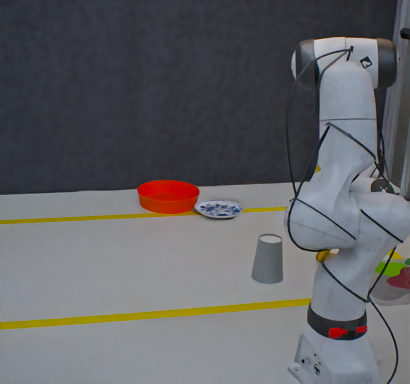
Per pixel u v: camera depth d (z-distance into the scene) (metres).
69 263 1.994
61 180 2.493
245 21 2.459
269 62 2.538
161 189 2.519
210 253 2.096
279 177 2.687
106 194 2.498
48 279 1.900
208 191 2.569
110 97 2.436
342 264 1.481
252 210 2.419
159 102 2.481
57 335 1.648
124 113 2.464
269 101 2.586
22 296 1.808
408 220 1.439
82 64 2.384
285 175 2.690
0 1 2.258
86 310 1.761
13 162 2.437
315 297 1.504
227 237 2.206
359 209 1.419
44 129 2.416
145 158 2.540
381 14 2.576
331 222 1.404
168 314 1.762
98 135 2.473
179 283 1.916
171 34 2.415
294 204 1.429
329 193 1.409
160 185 2.515
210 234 2.222
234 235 2.223
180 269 1.992
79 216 2.307
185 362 1.572
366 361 1.465
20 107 2.381
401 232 1.440
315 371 1.505
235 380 1.517
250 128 2.603
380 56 1.480
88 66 2.393
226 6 2.426
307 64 1.501
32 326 1.678
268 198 2.531
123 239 2.159
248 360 1.590
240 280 1.947
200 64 2.481
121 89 2.433
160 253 2.081
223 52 2.475
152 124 2.502
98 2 2.330
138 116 2.488
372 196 1.446
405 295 1.897
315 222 1.403
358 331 1.476
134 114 2.480
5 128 2.396
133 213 2.351
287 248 2.150
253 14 2.461
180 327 1.708
